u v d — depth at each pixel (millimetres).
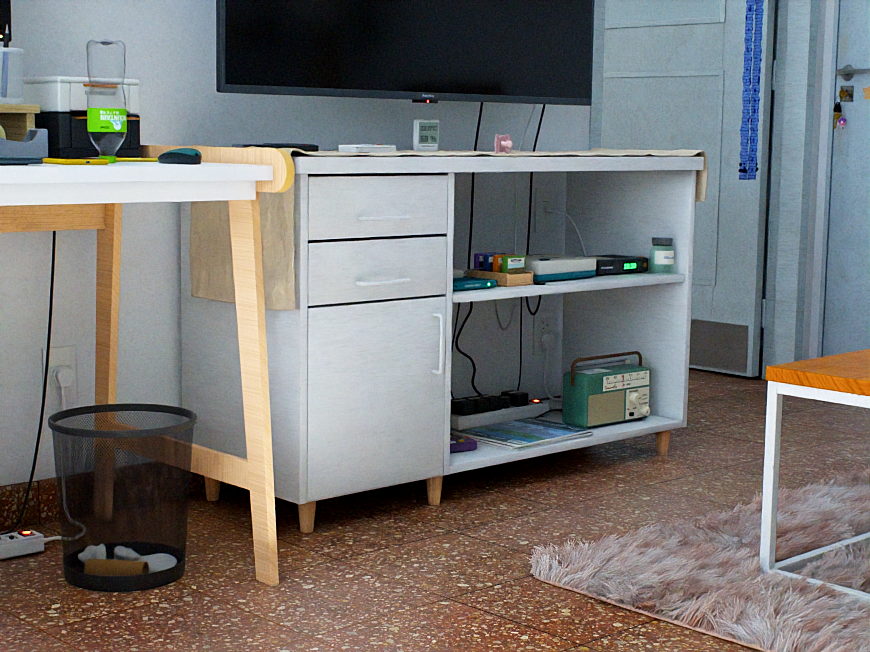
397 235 2996
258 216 2572
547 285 3357
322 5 3092
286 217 2817
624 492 3326
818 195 4798
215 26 3159
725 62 4870
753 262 4850
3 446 2924
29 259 2920
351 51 3158
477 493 3296
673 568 2675
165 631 2361
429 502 3193
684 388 3708
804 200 4748
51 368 2969
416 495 3270
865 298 4699
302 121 3344
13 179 2186
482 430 3482
